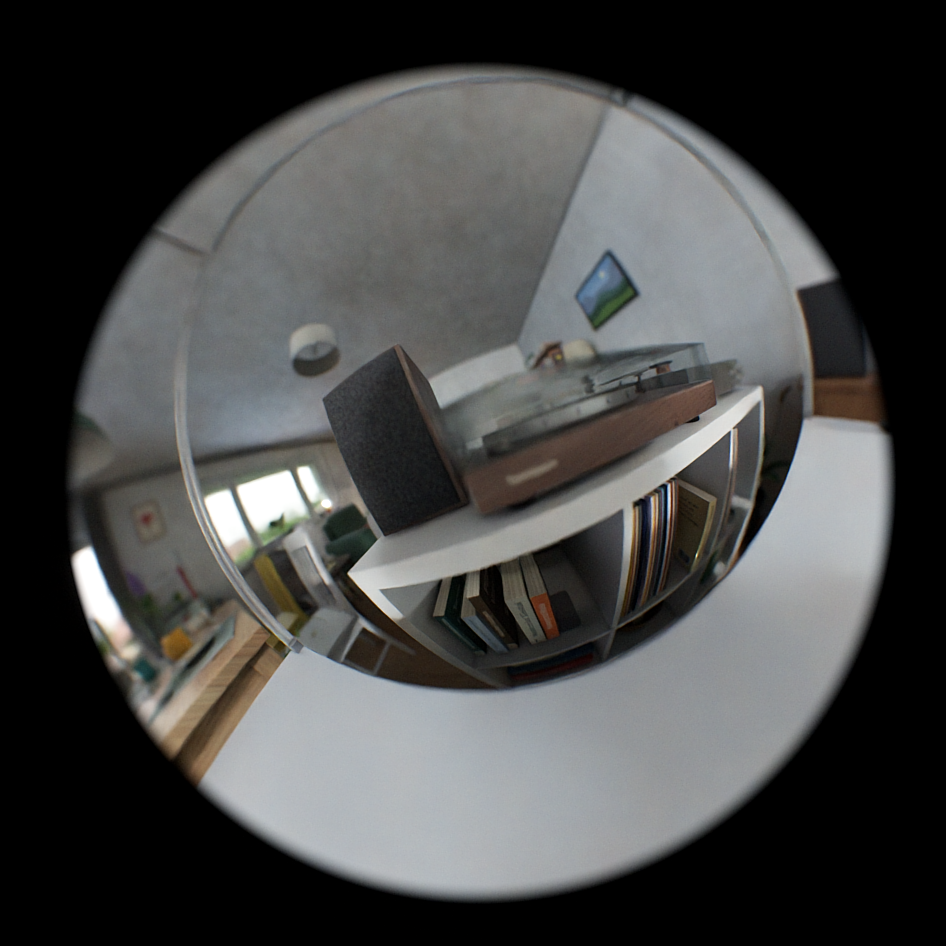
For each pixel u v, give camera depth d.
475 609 0.254
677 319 0.333
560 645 0.257
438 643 0.236
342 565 0.912
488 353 2.859
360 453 0.222
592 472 0.178
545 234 0.502
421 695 0.071
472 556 0.165
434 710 0.058
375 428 0.214
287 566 1.026
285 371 0.848
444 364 2.708
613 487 0.141
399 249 0.469
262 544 1.186
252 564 0.936
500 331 2.189
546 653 0.254
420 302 1.100
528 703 0.054
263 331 0.373
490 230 0.474
